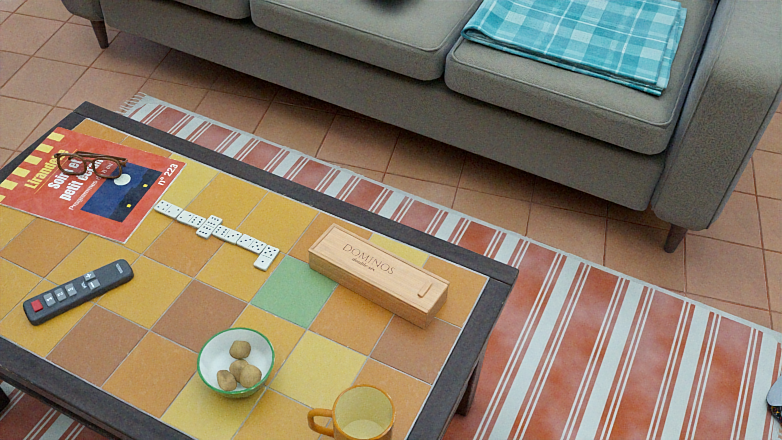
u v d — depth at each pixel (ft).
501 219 6.276
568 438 4.941
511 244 6.081
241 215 4.276
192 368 3.592
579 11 5.767
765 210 6.474
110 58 7.576
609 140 5.307
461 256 4.134
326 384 3.564
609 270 5.940
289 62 6.371
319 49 6.168
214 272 3.991
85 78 7.340
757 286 5.894
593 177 5.724
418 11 5.801
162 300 3.854
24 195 4.291
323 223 4.260
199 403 3.468
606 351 5.415
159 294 3.879
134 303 3.834
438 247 4.172
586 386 5.213
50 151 4.548
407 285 3.797
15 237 4.100
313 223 4.257
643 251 6.097
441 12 5.815
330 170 6.582
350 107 6.407
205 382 3.356
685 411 5.108
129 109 7.048
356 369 3.626
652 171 5.441
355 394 3.256
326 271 3.961
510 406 5.086
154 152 4.602
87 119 4.786
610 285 5.833
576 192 6.530
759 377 5.315
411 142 6.884
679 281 5.898
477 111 5.804
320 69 6.262
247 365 3.452
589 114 5.234
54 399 3.497
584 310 5.657
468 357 3.696
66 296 3.781
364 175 6.566
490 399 5.116
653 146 5.186
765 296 5.829
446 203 6.376
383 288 3.775
